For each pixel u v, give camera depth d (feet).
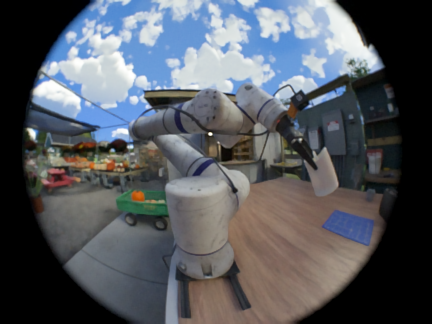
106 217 3.835
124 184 8.982
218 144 20.669
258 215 1.707
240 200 1.017
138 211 4.105
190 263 0.563
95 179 9.021
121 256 1.757
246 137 12.947
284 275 0.382
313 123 4.356
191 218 0.582
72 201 3.001
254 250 0.885
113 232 2.900
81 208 3.118
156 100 7.536
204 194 0.610
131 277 1.049
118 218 4.263
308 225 0.969
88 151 7.887
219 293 0.353
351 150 1.951
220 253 0.632
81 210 2.931
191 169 1.365
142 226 4.291
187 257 0.586
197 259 0.565
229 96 7.025
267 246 0.896
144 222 4.722
